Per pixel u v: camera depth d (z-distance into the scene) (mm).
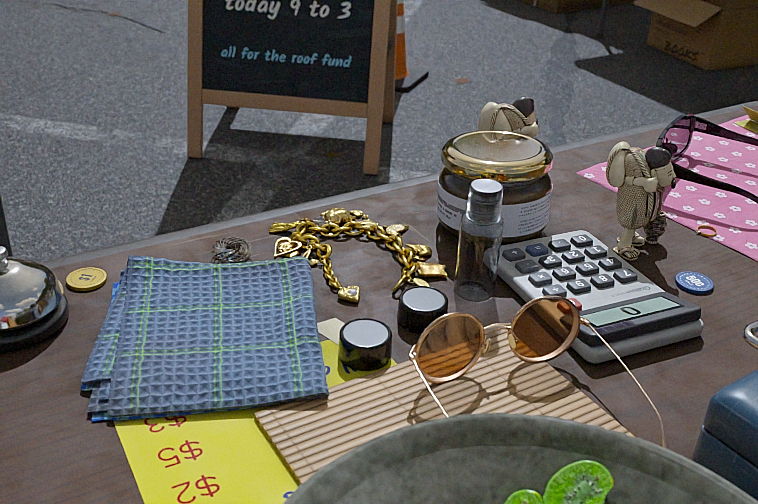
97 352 608
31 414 564
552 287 696
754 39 3691
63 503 500
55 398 578
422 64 3561
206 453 540
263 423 560
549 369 624
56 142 2716
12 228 2236
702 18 3532
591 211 855
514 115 823
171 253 748
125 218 2310
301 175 2591
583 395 600
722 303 720
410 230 804
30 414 564
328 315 678
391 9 2688
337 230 781
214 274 694
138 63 3406
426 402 586
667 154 737
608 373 630
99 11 4017
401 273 731
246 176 2568
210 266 701
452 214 770
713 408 481
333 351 637
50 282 637
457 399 590
